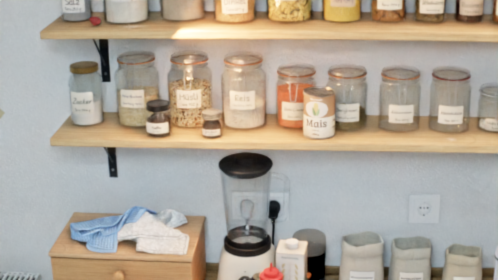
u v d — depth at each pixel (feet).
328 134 6.987
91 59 7.578
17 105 7.792
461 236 7.840
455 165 7.611
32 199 8.108
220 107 7.624
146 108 7.051
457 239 7.854
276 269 7.008
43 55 7.605
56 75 7.659
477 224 7.785
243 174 7.123
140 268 7.216
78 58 7.586
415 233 7.870
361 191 7.776
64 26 6.941
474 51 7.245
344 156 7.676
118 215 7.758
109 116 7.607
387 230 7.885
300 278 7.197
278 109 7.272
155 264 7.189
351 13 6.823
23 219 8.191
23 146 7.927
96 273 7.273
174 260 7.153
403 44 7.283
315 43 7.351
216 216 7.990
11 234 8.261
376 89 7.440
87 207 8.081
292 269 7.181
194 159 7.815
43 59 7.618
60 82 7.678
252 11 6.934
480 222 7.776
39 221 8.182
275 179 7.811
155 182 7.928
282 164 7.755
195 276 7.415
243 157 7.267
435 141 6.900
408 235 7.884
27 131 7.871
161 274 7.217
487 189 7.661
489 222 7.768
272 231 7.887
